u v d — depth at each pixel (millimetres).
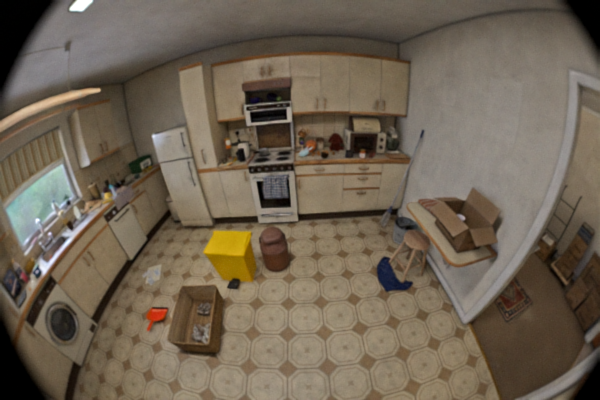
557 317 684
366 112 2167
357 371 1055
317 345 1265
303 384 992
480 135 1082
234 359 1131
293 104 2093
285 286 1779
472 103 1082
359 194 2432
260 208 2478
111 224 1529
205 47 1763
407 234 1684
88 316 913
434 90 1527
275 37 1868
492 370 716
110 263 1442
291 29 1652
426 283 1673
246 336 1317
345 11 1174
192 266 1959
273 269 1919
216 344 1159
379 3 940
